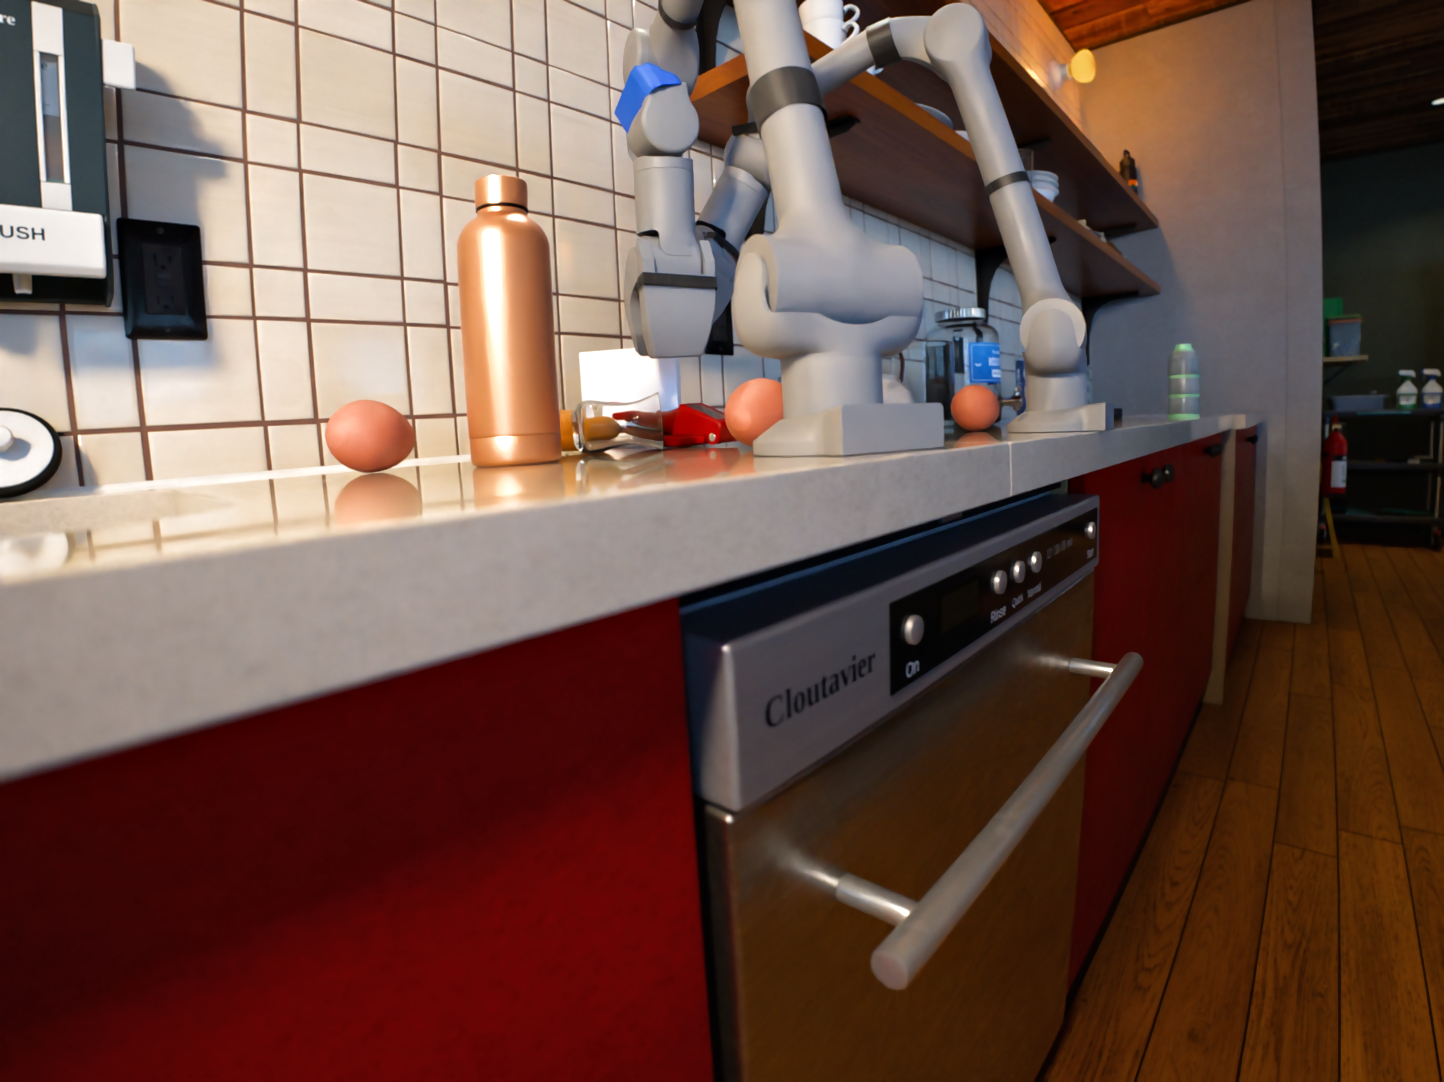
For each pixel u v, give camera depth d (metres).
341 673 0.161
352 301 0.744
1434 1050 0.765
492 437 0.494
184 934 0.153
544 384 0.506
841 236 0.412
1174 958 0.996
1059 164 2.006
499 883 0.222
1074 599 0.658
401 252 0.783
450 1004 0.208
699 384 1.161
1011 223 0.700
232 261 0.650
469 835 0.213
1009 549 0.500
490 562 0.191
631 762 0.264
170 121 0.598
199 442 0.638
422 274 0.803
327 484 0.391
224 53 0.626
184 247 0.613
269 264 0.677
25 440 0.513
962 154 1.230
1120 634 0.891
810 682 0.319
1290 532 2.526
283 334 0.692
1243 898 1.103
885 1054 0.413
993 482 0.456
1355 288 4.014
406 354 0.796
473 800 0.214
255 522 0.188
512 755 0.225
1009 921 0.579
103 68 0.489
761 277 0.396
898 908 0.330
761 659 0.292
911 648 0.390
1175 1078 0.790
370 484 0.360
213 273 0.638
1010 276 2.204
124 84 0.500
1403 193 3.767
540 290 0.499
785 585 0.374
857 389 0.414
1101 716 0.530
